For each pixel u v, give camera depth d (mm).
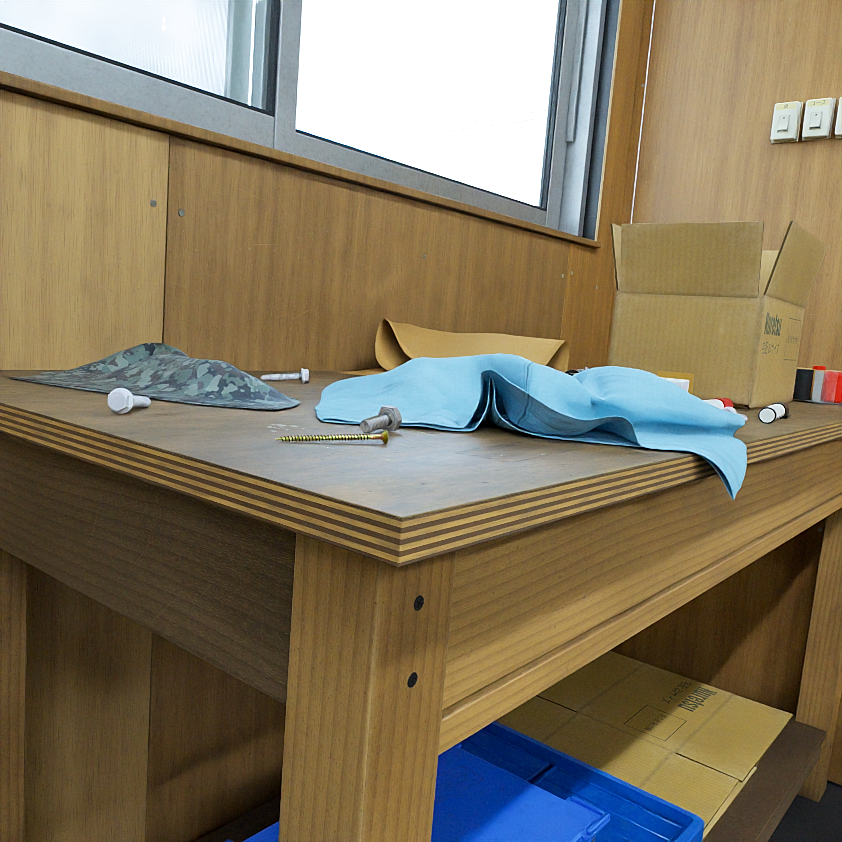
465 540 345
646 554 632
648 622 644
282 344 1025
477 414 634
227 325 954
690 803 1141
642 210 1685
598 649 573
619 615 606
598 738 1298
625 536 594
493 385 576
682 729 1346
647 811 1024
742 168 1550
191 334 917
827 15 1441
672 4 1621
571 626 544
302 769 400
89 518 549
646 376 633
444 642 406
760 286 1194
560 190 1658
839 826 1370
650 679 1535
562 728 1324
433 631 397
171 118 907
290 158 976
